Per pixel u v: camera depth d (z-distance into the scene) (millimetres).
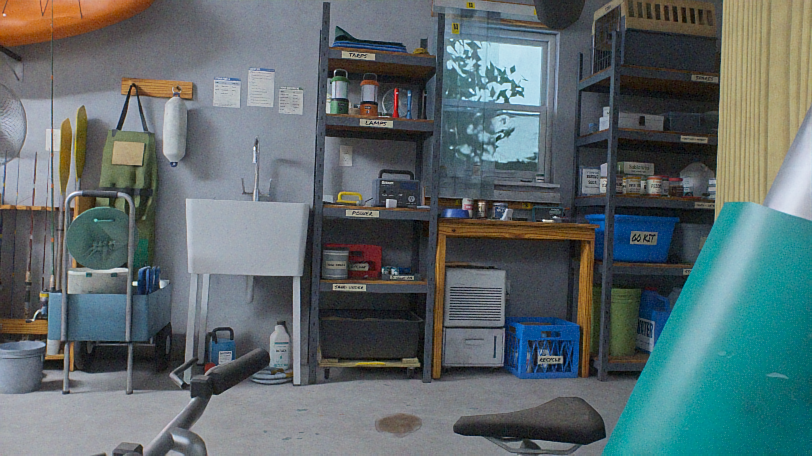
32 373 2677
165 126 3280
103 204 3211
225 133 3441
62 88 3294
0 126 3246
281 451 2136
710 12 3445
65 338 2635
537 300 3765
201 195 3426
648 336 3513
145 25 3359
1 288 3146
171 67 3386
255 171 3411
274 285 3502
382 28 3575
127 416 2425
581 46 3781
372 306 3597
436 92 3116
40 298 2937
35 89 3272
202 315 3288
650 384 122
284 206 2913
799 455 103
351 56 3045
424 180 3624
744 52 570
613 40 3291
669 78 3332
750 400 105
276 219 2911
